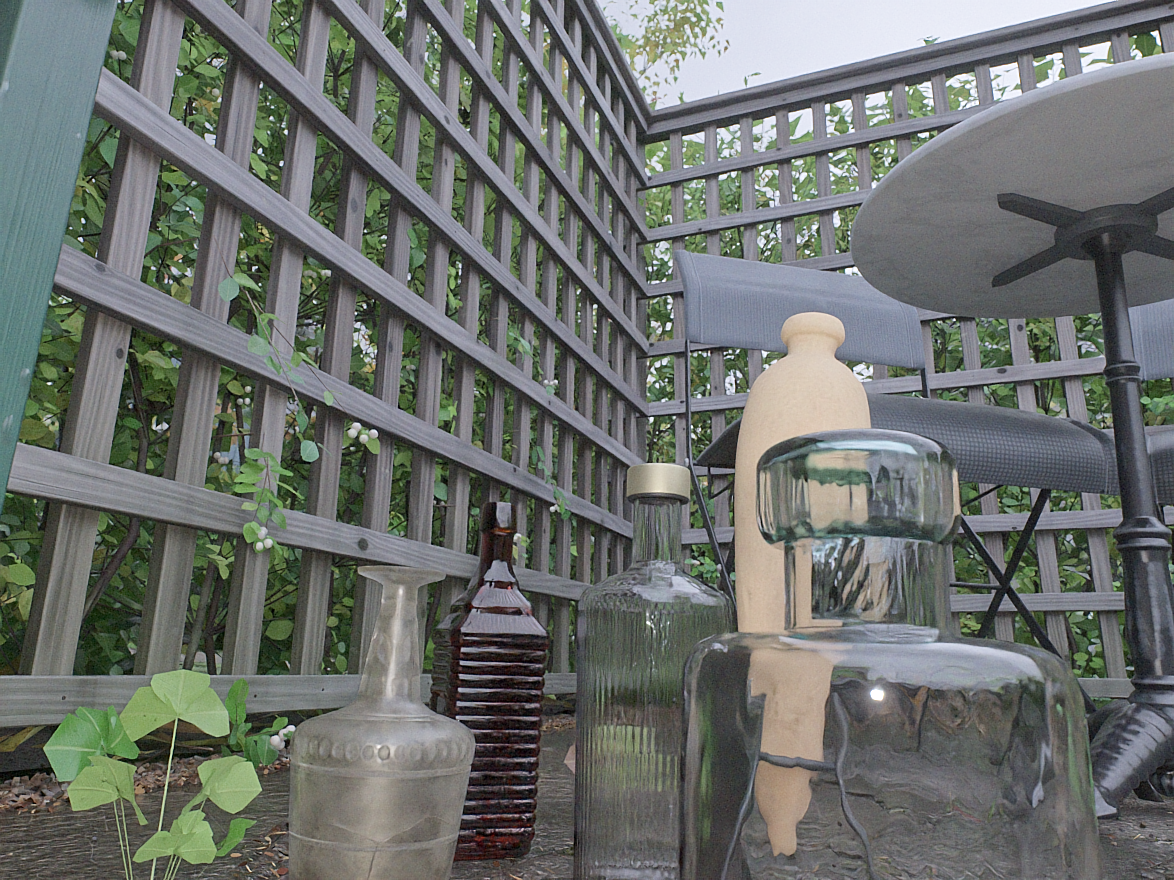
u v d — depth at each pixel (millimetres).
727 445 1339
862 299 1629
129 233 896
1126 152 941
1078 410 2135
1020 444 1053
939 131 2462
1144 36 2398
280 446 1082
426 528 1385
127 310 858
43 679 745
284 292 1115
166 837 372
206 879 498
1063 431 1088
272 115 1754
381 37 1346
